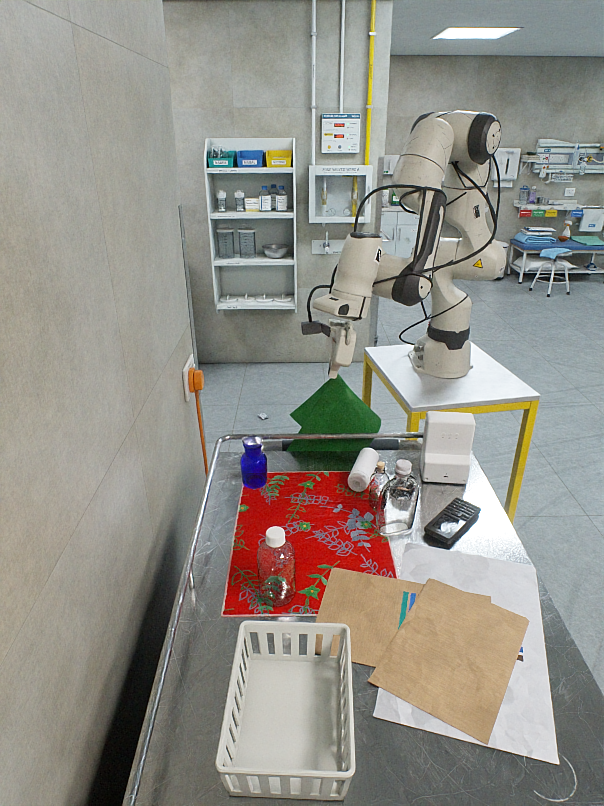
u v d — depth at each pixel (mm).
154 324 1109
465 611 867
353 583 925
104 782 797
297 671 772
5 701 534
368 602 887
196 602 891
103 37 820
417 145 1184
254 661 787
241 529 1053
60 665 659
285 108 3503
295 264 3706
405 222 6151
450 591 904
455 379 1583
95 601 775
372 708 725
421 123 1198
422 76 5899
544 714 713
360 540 1023
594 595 2147
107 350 835
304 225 3836
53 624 642
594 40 4779
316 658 783
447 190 1390
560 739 685
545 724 701
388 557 982
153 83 1108
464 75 5898
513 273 6890
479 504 1120
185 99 3473
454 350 1565
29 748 579
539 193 6458
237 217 3567
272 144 3595
